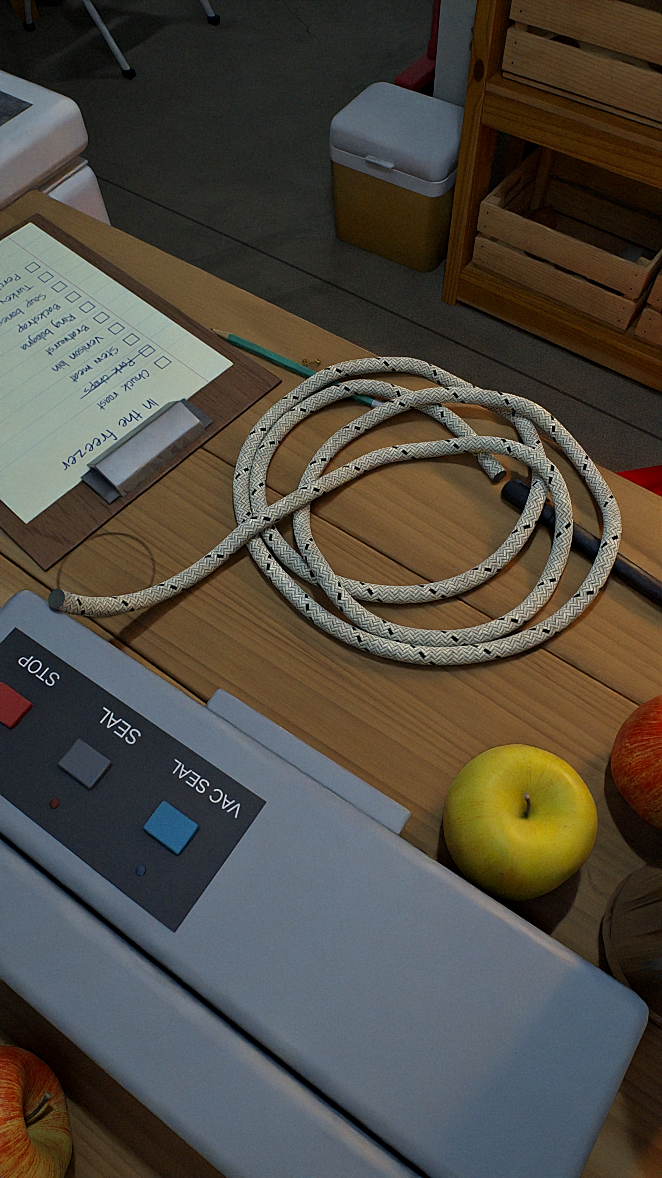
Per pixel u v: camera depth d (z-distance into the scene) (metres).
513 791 0.370
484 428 0.559
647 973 0.330
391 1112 0.302
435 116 1.712
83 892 0.348
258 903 0.342
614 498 0.510
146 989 0.326
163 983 0.329
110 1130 0.362
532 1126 0.298
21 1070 0.330
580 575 0.497
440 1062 0.310
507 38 1.321
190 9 2.588
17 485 0.543
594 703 0.456
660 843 0.416
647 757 0.380
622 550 0.505
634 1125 0.355
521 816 0.373
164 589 0.482
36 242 0.672
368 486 0.537
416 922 0.336
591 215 1.771
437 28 1.772
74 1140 0.360
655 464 1.596
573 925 0.398
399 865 0.347
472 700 0.459
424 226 1.782
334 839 0.354
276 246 1.969
